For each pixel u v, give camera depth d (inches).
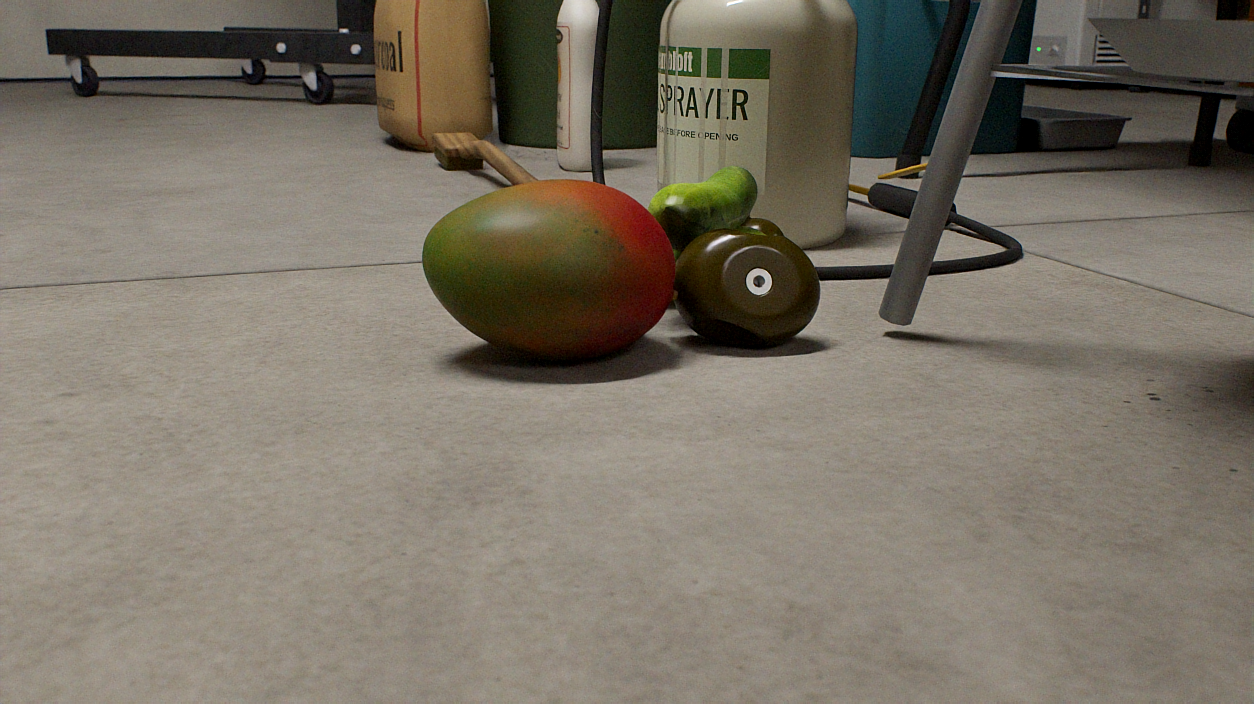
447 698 13.86
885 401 24.72
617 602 16.17
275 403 24.11
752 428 23.02
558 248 25.29
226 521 18.54
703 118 39.35
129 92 111.13
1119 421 23.67
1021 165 64.41
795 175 39.42
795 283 27.86
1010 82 68.45
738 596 16.38
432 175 57.51
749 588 16.61
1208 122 64.00
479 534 18.21
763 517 18.96
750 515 19.03
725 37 38.29
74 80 105.41
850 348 28.61
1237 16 138.03
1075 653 14.99
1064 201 51.98
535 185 26.61
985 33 26.39
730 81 38.61
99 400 24.15
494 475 20.53
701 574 17.01
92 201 48.77
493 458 21.31
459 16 64.80
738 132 38.94
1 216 45.08
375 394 24.76
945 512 19.23
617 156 65.94
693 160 39.97
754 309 27.60
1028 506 19.50
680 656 14.83
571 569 17.11
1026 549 17.92
